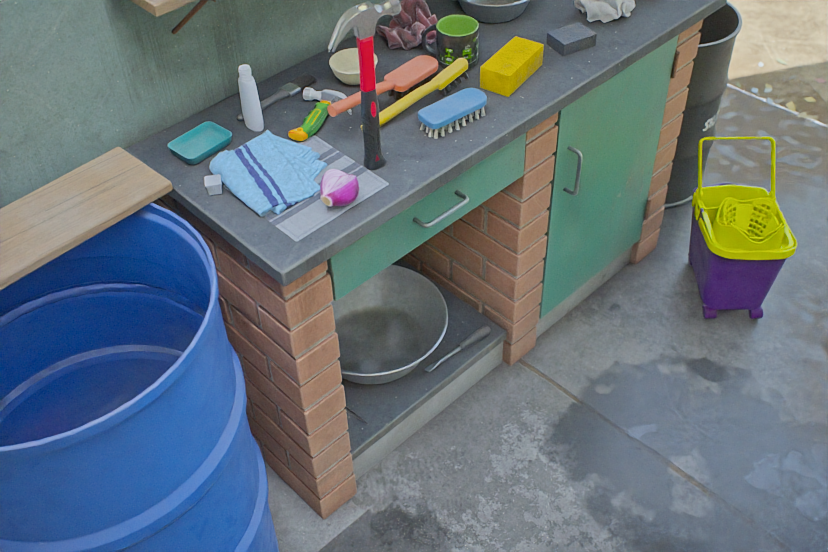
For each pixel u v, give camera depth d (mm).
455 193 1857
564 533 2097
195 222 1778
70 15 1603
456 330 2392
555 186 2144
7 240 1528
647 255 2765
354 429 2171
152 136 1840
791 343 2490
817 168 3043
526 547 2075
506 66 1890
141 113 1808
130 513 1430
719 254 2362
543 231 2215
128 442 1338
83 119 1722
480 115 1852
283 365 1820
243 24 1878
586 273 2511
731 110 3306
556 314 2553
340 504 2161
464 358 2321
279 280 1557
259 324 1810
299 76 1964
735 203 2441
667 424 2308
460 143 1784
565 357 2482
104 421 1272
